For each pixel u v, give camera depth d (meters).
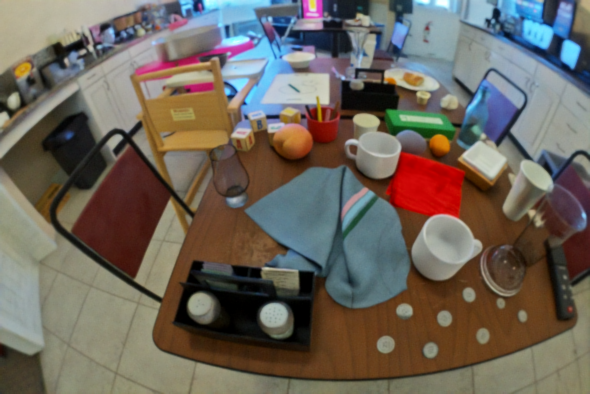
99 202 0.483
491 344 0.228
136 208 0.596
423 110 0.685
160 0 2.832
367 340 0.275
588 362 0.382
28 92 1.055
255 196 0.476
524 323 0.231
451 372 0.690
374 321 0.293
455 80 2.777
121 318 0.956
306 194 0.467
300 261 0.343
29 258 1.067
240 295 0.272
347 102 0.676
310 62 1.049
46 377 0.618
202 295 0.255
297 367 0.259
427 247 0.294
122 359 0.803
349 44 3.501
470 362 0.220
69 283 1.072
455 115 0.664
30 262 1.057
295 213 0.435
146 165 0.659
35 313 0.845
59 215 1.496
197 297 0.253
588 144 0.784
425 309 0.292
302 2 3.393
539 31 1.152
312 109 0.589
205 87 1.659
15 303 0.715
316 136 0.574
